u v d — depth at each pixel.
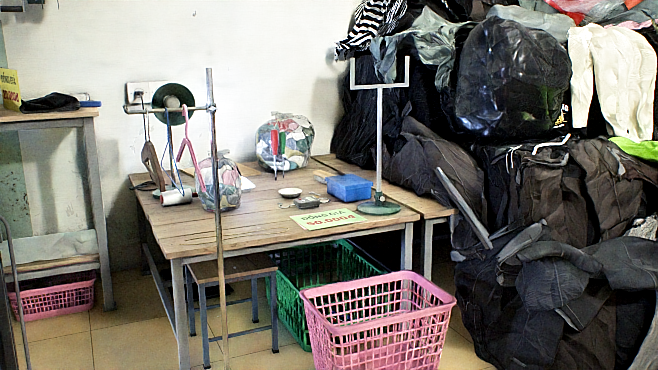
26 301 2.212
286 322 2.156
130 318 2.249
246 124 2.785
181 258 1.708
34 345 2.066
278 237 1.797
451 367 1.901
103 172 2.577
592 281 1.774
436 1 2.722
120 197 2.630
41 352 2.020
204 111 2.692
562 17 2.631
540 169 1.793
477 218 1.986
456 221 2.050
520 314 1.869
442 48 2.236
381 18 2.682
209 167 1.988
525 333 1.848
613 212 1.874
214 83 2.681
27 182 2.465
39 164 2.468
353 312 2.021
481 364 1.916
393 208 2.007
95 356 1.990
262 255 2.013
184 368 1.791
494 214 2.035
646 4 2.804
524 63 1.918
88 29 2.426
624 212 1.897
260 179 2.478
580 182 1.835
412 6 2.674
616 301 1.823
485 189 2.074
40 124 2.066
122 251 2.688
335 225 1.876
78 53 2.431
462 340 2.064
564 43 2.373
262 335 2.111
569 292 1.686
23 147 2.429
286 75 2.809
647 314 1.838
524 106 1.989
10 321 1.303
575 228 1.865
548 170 1.795
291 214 2.001
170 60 2.582
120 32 2.476
